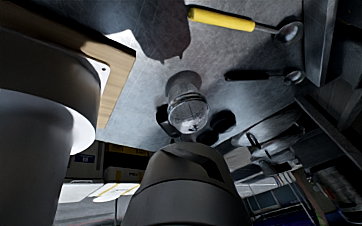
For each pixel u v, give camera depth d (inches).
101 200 68.52
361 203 32.06
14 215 3.66
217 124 15.80
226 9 7.47
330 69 11.57
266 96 14.85
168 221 2.17
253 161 47.81
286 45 9.50
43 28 5.79
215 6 7.23
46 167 4.70
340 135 12.96
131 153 66.39
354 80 9.93
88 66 7.20
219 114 15.33
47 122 5.28
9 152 4.17
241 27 7.82
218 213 2.33
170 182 2.82
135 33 7.29
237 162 180.46
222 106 14.30
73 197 51.30
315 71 11.34
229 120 15.27
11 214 3.63
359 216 32.01
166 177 2.96
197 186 2.71
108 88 8.73
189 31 7.87
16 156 4.21
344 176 34.86
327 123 13.78
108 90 8.84
